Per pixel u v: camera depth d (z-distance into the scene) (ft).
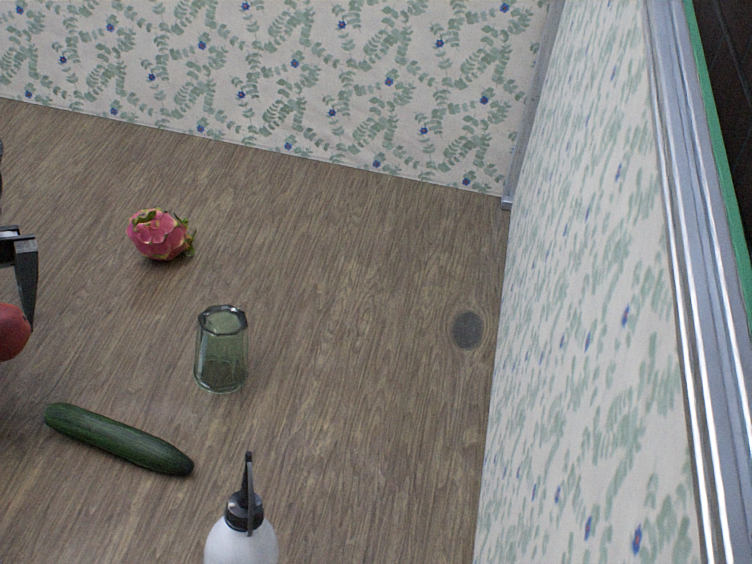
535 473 2.600
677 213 1.350
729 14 4.203
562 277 2.870
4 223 4.976
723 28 4.255
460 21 5.129
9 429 3.947
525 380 3.250
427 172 5.718
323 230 5.259
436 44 5.230
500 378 4.148
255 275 4.894
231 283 4.824
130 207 5.211
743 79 3.841
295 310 4.725
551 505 2.252
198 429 4.067
